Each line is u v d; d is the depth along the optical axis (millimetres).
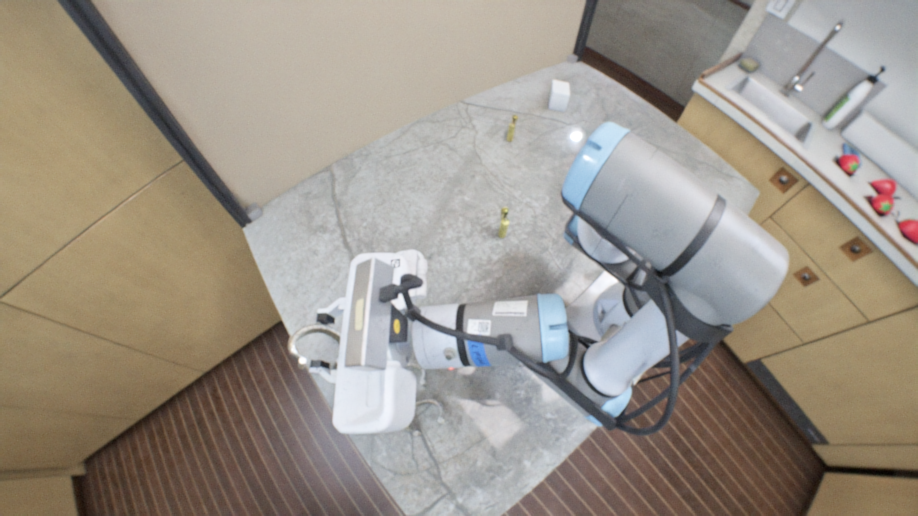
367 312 239
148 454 1011
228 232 792
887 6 459
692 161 777
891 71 527
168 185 577
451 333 257
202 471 1007
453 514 413
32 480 697
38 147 335
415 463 452
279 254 631
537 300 280
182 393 1160
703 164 774
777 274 151
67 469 854
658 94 2202
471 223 663
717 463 1008
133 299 683
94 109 371
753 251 158
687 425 1101
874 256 542
